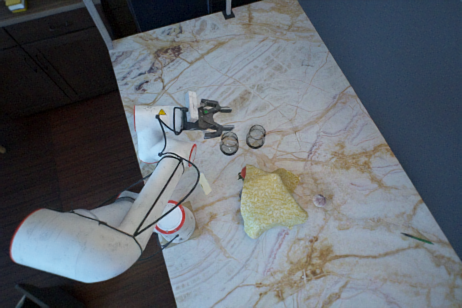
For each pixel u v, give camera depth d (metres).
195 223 1.152
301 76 1.439
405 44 1.040
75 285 1.821
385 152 1.289
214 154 1.276
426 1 0.913
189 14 1.834
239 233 1.149
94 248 0.541
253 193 1.088
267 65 1.462
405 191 1.222
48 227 0.557
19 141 2.189
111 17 1.926
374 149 1.294
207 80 1.424
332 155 1.280
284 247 1.131
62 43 1.715
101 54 1.905
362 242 1.142
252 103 1.377
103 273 0.548
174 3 1.721
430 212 1.295
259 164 1.260
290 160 1.269
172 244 1.121
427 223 1.173
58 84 2.000
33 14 1.491
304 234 1.151
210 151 1.281
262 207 1.070
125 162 2.134
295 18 1.585
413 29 0.990
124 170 2.111
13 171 2.099
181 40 1.518
